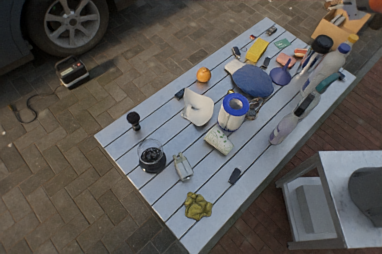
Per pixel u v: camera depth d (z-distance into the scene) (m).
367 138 1.884
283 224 1.527
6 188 1.514
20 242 1.376
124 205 1.514
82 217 1.463
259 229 1.502
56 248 1.378
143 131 0.983
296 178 1.414
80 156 1.649
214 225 0.828
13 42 1.591
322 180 1.108
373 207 0.980
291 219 1.413
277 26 1.363
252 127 1.029
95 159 1.646
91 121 1.784
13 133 1.695
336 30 2.206
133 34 2.259
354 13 0.770
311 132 1.874
